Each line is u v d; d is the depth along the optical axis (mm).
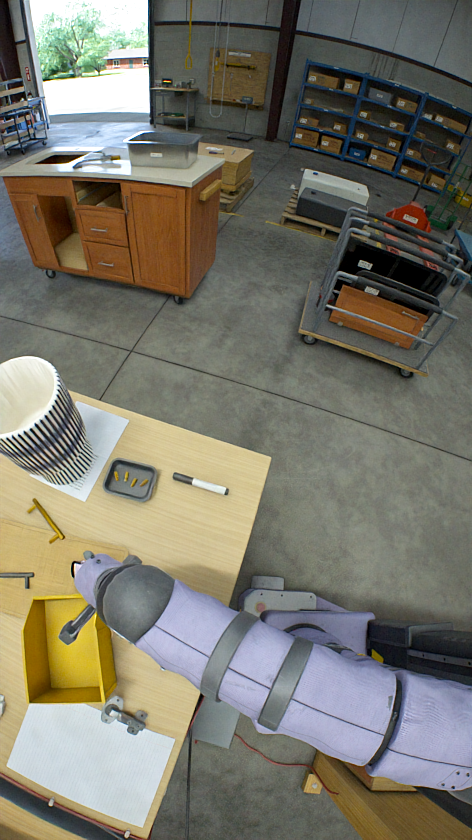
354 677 171
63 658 495
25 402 610
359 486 1697
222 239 2936
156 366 2004
